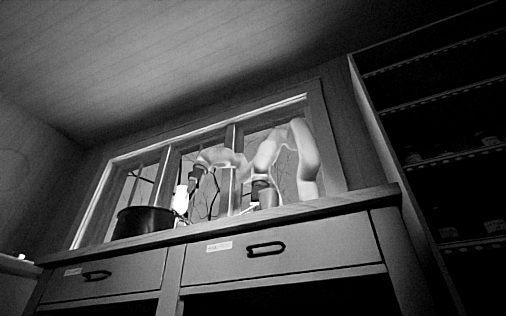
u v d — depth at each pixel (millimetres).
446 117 1167
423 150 1288
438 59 1249
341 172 1415
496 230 842
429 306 523
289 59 2048
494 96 1076
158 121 2559
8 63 2054
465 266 908
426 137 1270
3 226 2054
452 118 1172
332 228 692
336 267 635
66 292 952
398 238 615
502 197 1042
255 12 1772
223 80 2195
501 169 969
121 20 1805
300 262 675
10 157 2216
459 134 1255
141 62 2057
